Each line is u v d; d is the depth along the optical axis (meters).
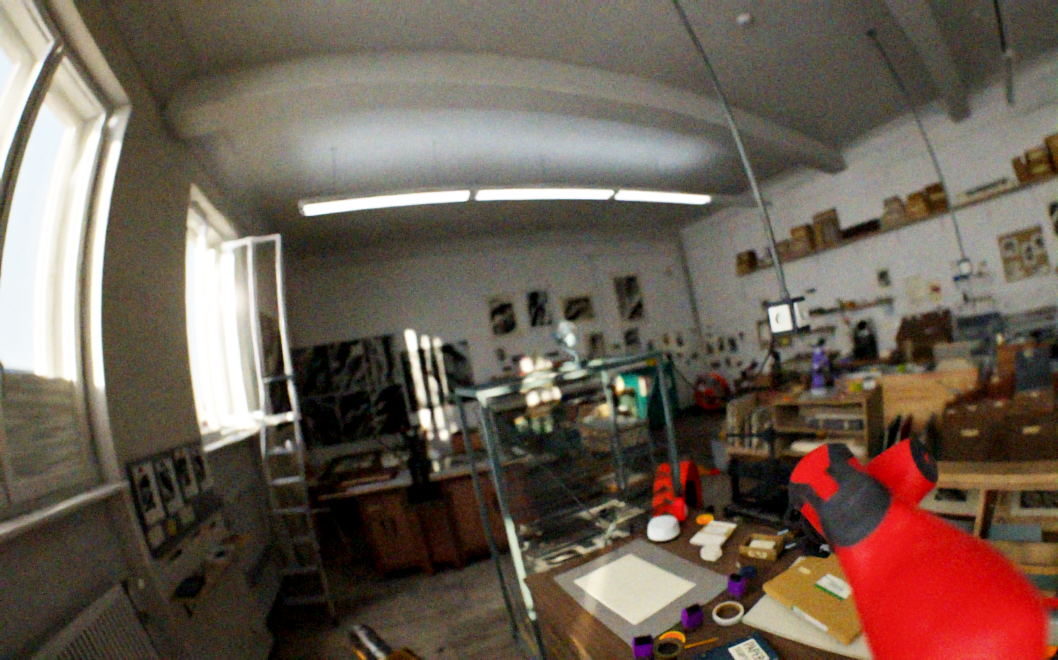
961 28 1.378
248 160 2.615
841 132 3.881
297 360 5.162
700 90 3.050
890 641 0.109
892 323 4.254
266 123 2.273
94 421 0.903
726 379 7.637
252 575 2.117
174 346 1.692
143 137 1.237
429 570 2.962
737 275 6.736
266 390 2.976
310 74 1.805
